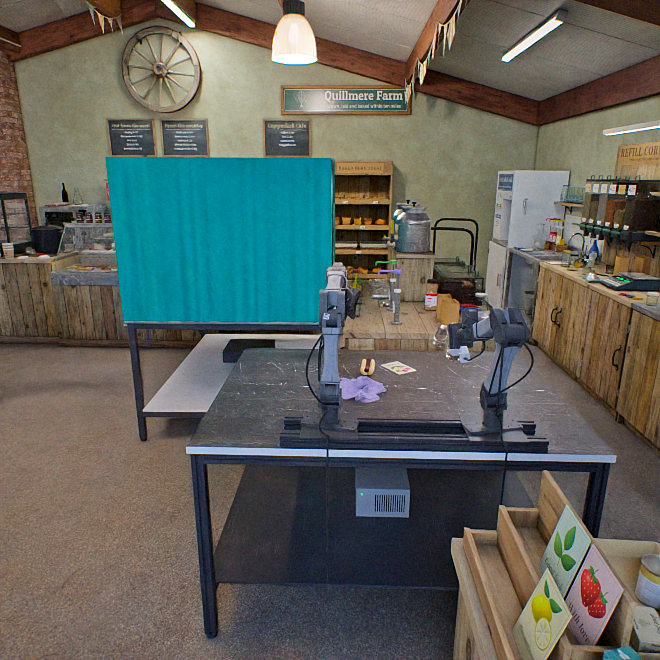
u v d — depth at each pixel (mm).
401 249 3630
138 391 3453
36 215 7719
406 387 2312
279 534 2284
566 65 5212
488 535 1180
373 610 2181
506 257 6454
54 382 4556
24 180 7428
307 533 2291
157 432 3680
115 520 2742
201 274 3203
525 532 1155
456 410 2088
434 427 1907
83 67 7150
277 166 3029
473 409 2097
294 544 2222
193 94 7110
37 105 7305
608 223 4644
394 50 6451
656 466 3274
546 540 1115
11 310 5531
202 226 3123
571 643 881
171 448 3465
